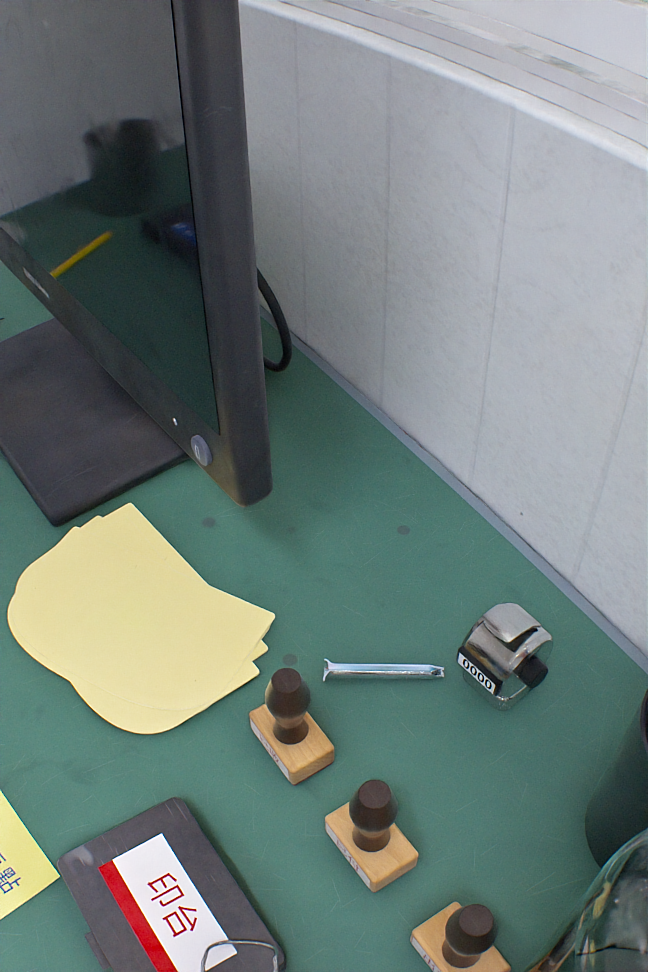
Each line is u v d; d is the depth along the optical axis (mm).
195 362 393
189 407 428
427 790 429
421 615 504
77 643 488
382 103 477
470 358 520
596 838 391
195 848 391
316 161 567
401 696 468
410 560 533
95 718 461
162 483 584
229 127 298
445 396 562
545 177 397
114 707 460
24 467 581
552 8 398
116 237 402
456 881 394
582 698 462
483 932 316
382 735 451
